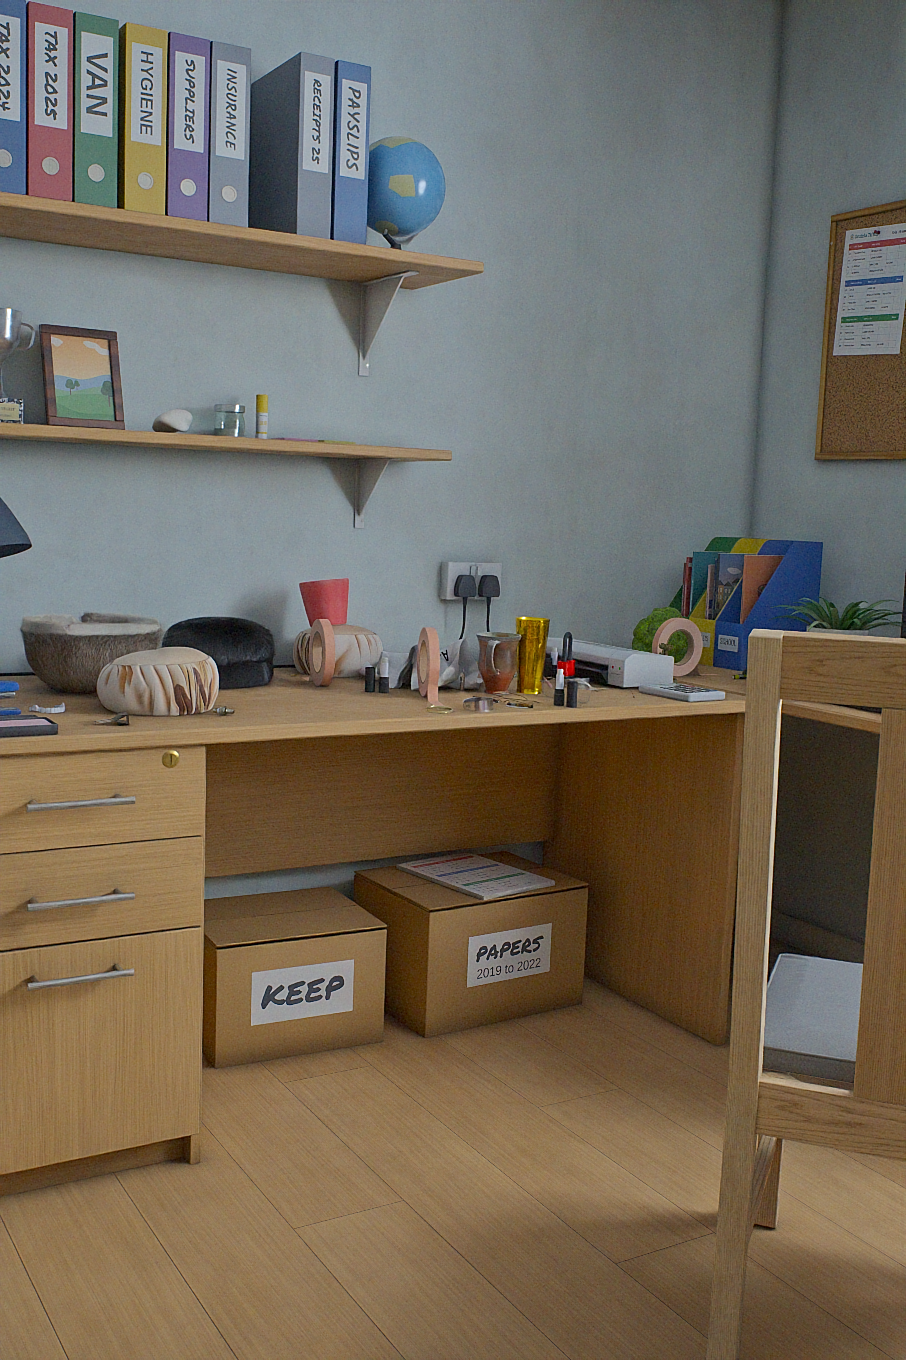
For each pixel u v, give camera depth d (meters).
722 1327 1.692
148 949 2.129
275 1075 2.599
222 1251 1.982
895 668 1.489
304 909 2.835
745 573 3.214
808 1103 1.654
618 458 3.363
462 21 2.992
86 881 2.064
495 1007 2.902
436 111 2.988
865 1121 1.632
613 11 3.188
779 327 3.497
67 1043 2.081
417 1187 2.192
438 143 3.001
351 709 2.372
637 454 3.391
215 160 2.453
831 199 3.329
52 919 2.044
